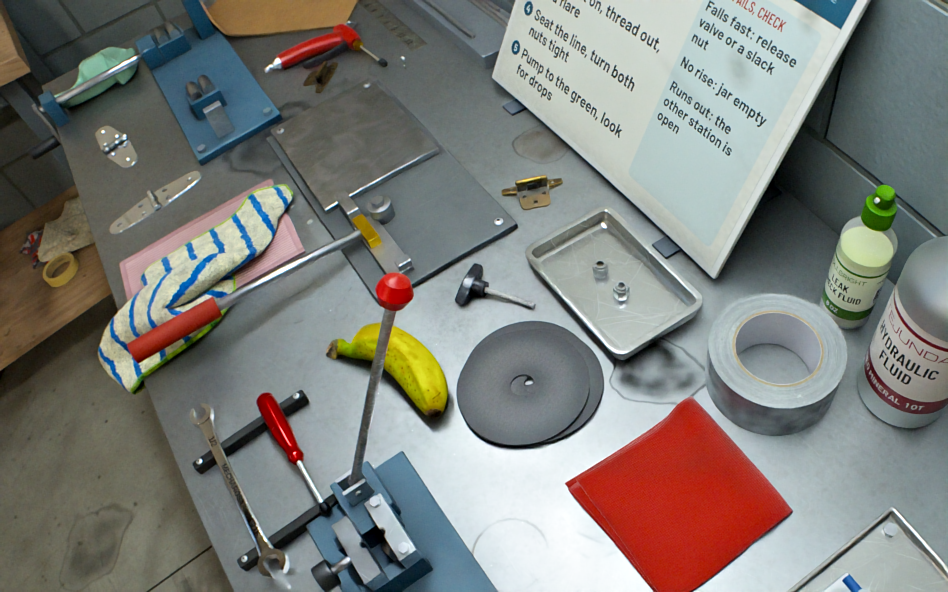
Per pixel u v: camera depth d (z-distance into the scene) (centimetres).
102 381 180.8
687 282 71.3
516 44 82.5
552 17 76.9
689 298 71.8
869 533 62.2
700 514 63.0
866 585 60.4
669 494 63.9
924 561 61.1
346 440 67.2
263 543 60.9
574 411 67.2
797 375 69.3
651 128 72.3
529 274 74.8
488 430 66.5
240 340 72.4
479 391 68.2
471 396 68.0
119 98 92.8
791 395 62.6
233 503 64.7
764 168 64.5
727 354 64.4
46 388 180.6
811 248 75.8
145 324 68.1
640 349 69.9
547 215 78.2
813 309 66.3
